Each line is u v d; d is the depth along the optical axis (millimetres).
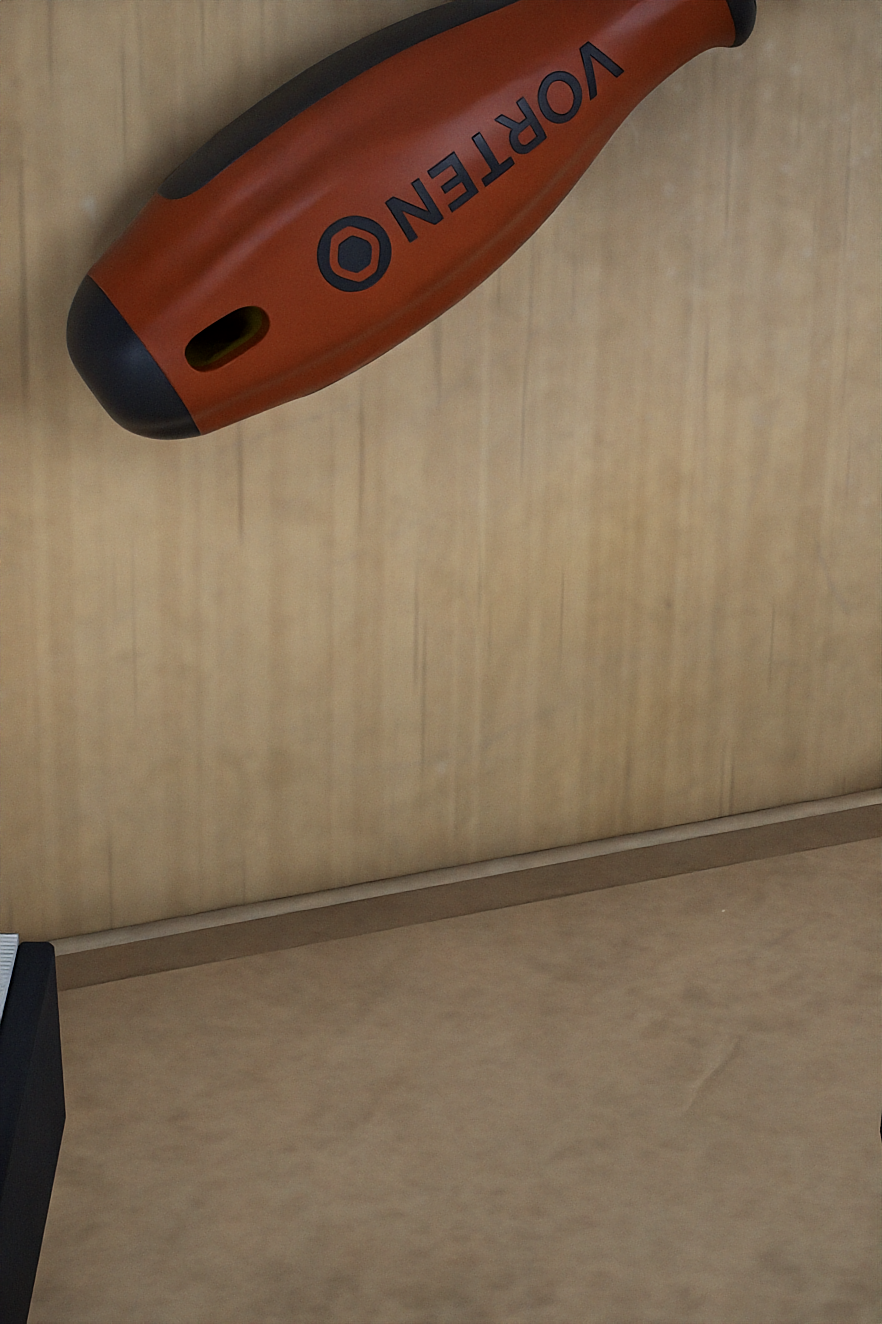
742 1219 258
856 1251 253
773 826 345
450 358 319
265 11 300
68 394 307
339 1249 256
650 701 341
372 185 283
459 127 284
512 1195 263
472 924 307
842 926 304
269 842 332
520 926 307
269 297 284
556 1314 247
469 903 330
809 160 324
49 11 293
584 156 295
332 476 319
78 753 321
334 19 302
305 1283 252
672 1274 251
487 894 332
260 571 321
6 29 292
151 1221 261
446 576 328
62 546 313
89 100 297
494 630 332
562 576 332
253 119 288
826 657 346
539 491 328
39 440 308
